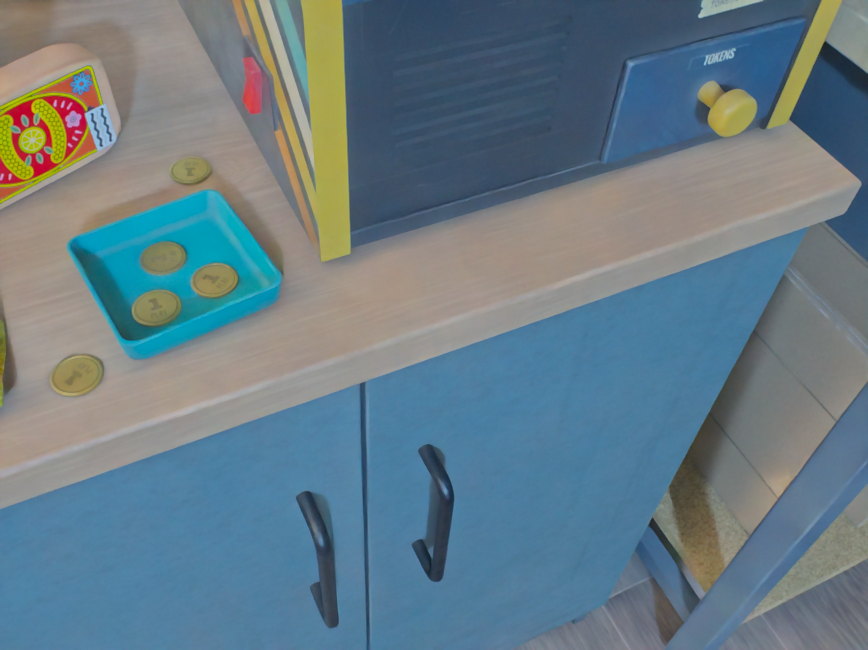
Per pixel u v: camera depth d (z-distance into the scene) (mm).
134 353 408
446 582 761
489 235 485
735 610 941
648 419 690
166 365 417
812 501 765
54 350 419
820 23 493
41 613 497
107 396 404
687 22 457
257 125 498
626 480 773
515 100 446
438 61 407
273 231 479
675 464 801
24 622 496
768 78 513
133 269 452
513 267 470
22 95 448
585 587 976
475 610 858
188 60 578
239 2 441
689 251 499
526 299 460
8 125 452
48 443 386
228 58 513
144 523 475
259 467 486
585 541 851
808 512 775
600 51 444
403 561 681
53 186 493
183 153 517
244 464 476
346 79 386
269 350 426
